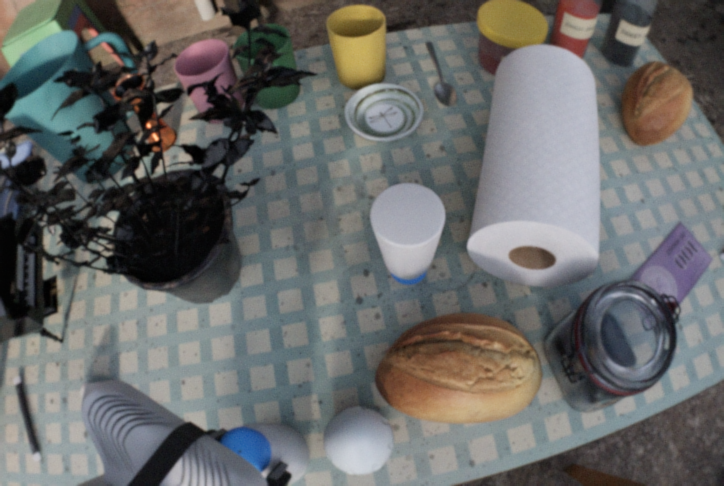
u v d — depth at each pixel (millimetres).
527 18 528
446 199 505
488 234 384
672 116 455
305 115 585
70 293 503
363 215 507
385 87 566
